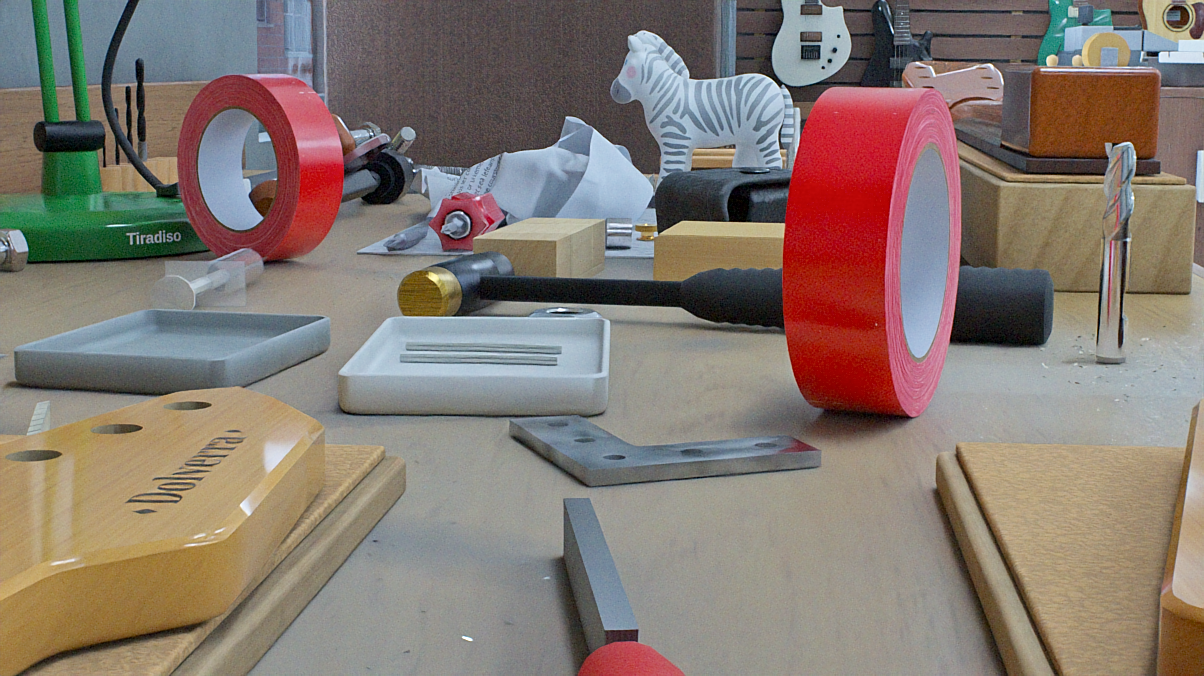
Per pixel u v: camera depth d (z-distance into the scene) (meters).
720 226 0.764
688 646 0.293
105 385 0.510
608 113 1.705
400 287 0.643
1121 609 0.275
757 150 1.137
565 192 0.992
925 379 0.489
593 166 0.973
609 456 0.415
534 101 1.710
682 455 0.415
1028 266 0.750
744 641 0.296
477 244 0.728
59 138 0.893
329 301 0.709
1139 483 0.358
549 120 1.711
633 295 0.649
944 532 0.365
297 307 0.692
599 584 0.284
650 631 0.301
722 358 0.579
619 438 0.433
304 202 0.805
